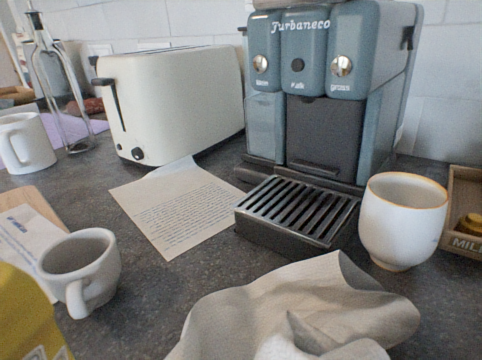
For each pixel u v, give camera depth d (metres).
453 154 0.459
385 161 0.377
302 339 0.158
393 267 0.273
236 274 0.283
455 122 0.440
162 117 0.451
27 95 1.083
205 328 0.211
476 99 0.414
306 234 0.271
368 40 0.213
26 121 0.499
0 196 0.425
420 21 0.335
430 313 0.234
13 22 1.307
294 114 0.334
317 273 0.210
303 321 0.162
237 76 0.578
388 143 0.358
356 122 0.294
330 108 0.304
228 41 0.633
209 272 0.287
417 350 0.209
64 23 1.033
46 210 0.382
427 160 0.478
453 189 0.380
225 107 0.560
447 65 0.417
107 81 0.424
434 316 0.232
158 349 0.221
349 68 0.222
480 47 0.388
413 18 0.301
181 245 0.324
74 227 0.368
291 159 0.363
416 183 0.276
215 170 0.491
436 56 0.421
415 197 0.283
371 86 0.233
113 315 0.250
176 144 0.481
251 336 0.220
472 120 0.426
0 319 0.096
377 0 0.210
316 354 0.155
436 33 0.410
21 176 0.515
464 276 0.265
